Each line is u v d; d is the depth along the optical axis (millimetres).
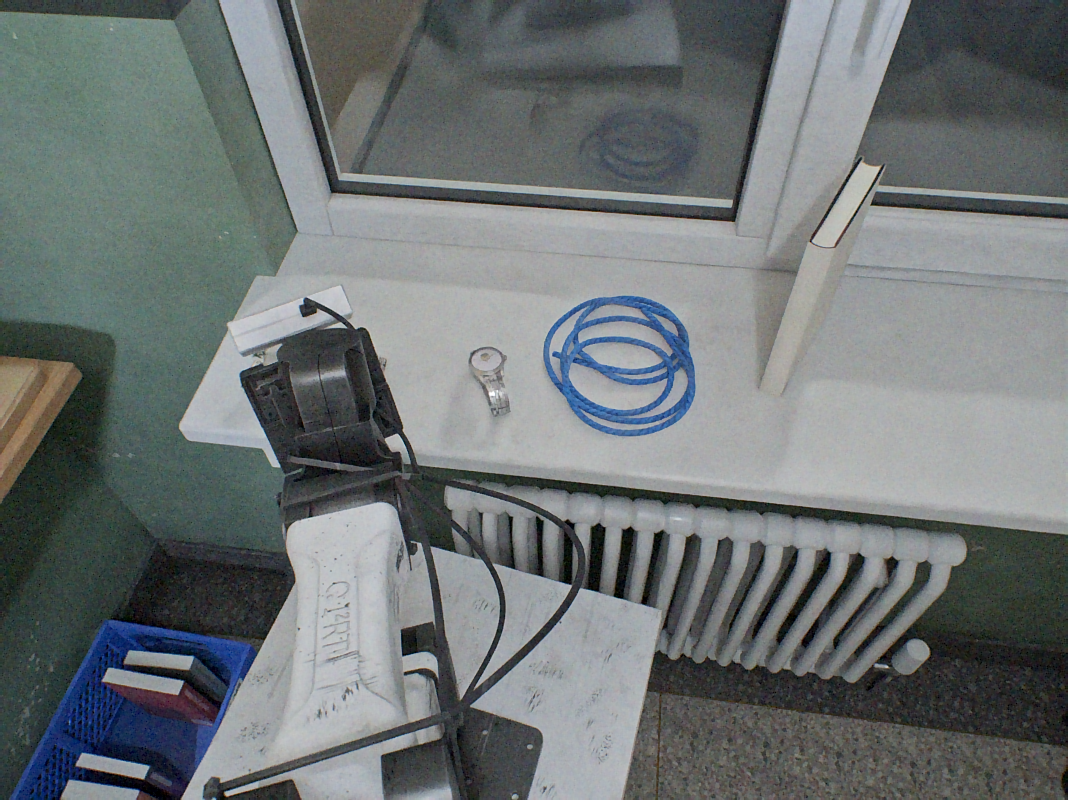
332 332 541
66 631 1457
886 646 1251
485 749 641
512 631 713
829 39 719
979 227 868
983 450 805
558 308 943
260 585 1745
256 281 982
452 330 924
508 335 917
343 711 329
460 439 826
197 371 1179
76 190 915
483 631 713
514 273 982
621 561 1493
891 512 784
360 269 992
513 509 1117
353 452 519
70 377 1019
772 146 836
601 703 672
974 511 764
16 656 1336
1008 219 876
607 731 657
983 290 947
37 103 823
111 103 810
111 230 961
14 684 1338
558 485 1300
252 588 1741
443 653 336
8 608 1307
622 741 652
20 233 988
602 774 637
